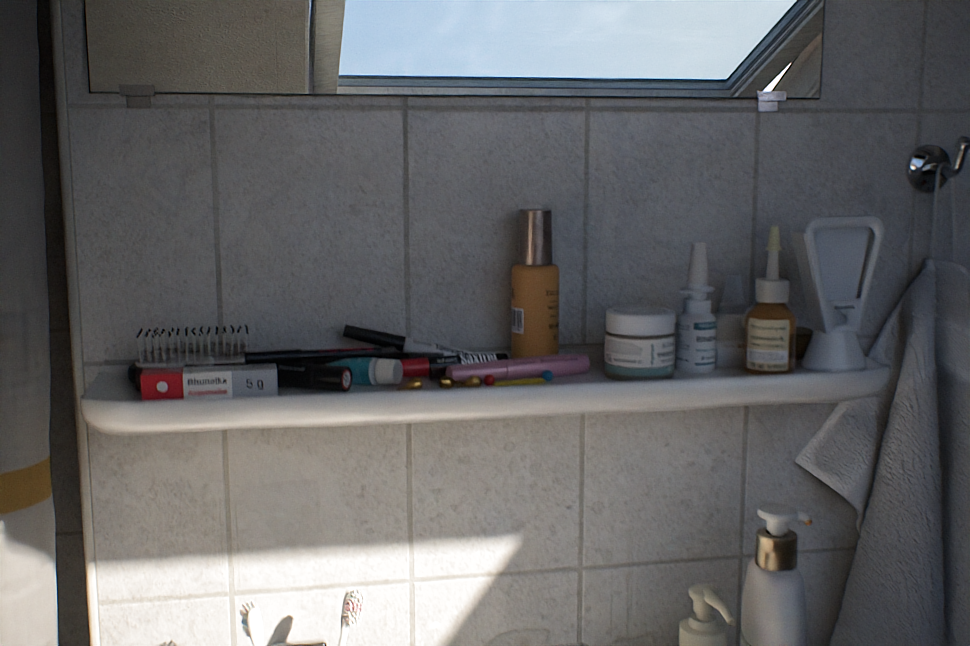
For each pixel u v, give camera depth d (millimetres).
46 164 990
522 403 782
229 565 898
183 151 839
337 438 897
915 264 969
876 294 967
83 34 812
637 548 963
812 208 943
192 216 847
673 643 985
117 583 882
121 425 741
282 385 801
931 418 929
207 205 848
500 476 929
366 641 930
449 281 894
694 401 812
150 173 837
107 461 865
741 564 985
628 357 816
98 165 829
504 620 950
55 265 1006
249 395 767
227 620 904
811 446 973
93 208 833
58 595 1055
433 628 939
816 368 863
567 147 894
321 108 853
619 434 943
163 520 881
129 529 877
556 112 888
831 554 1000
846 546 1002
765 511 871
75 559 1052
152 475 874
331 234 870
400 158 870
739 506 975
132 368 817
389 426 904
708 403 820
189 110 835
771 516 864
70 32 810
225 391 763
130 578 884
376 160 867
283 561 905
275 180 855
